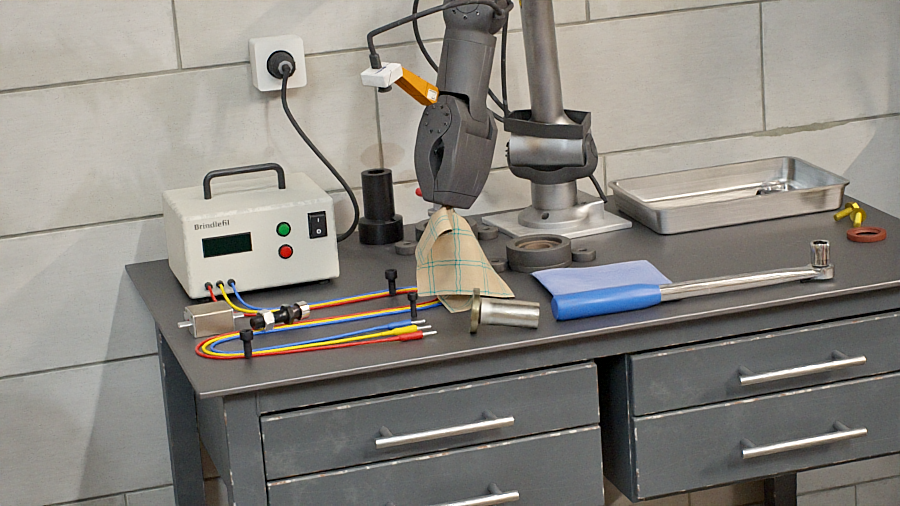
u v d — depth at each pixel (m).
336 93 2.899
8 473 2.892
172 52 2.817
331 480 2.413
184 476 2.899
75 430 2.905
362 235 2.874
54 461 2.907
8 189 2.795
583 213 2.866
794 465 2.594
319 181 2.923
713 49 3.052
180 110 2.839
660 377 2.508
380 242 2.864
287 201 2.653
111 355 2.894
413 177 2.961
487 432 2.457
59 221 2.826
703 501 3.234
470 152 2.490
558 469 2.497
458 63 2.490
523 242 2.735
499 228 2.889
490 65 2.509
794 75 3.101
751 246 2.729
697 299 2.518
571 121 2.849
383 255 2.812
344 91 2.902
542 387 2.464
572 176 2.847
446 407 2.434
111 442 2.925
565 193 2.861
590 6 2.978
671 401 2.520
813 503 3.293
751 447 2.526
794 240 2.743
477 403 2.444
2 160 2.783
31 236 2.820
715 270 2.633
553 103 2.822
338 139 2.916
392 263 2.770
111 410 2.914
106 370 2.897
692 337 2.507
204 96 2.844
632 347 2.487
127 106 2.815
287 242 2.655
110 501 2.945
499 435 2.463
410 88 2.471
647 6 3.004
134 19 2.791
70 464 2.915
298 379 2.336
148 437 2.939
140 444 2.938
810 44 3.096
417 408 2.423
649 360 2.498
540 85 2.810
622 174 3.056
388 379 2.403
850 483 3.306
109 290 2.870
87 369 2.889
